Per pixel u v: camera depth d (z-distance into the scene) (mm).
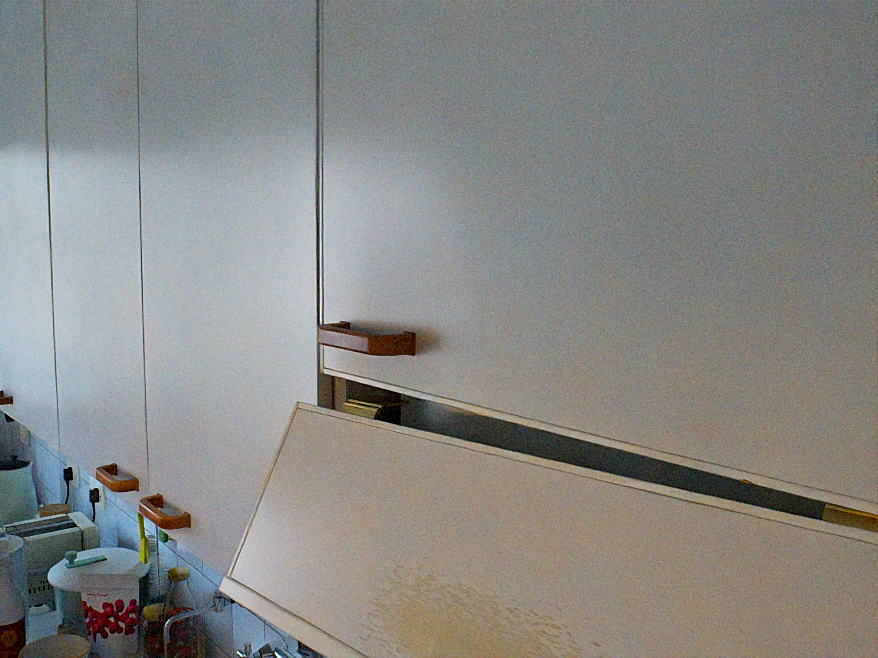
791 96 428
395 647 582
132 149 1172
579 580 506
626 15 505
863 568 401
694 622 447
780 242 438
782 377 442
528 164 577
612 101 518
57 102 1454
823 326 422
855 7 398
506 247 599
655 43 490
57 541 2189
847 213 409
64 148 1434
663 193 493
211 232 982
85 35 1313
